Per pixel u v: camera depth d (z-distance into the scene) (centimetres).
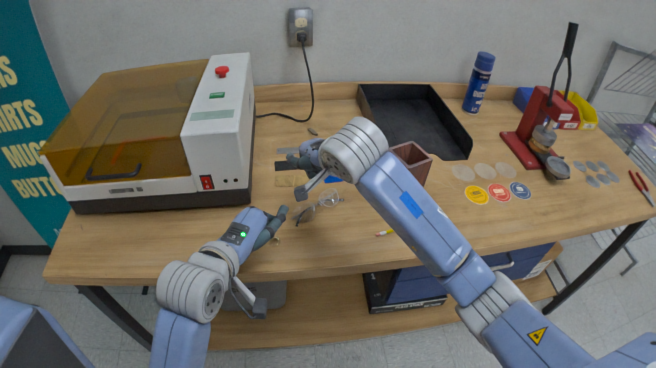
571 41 67.5
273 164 84.0
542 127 85.7
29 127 85.6
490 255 71.9
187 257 62.8
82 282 58.9
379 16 92.4
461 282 41.0
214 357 126.3
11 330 11.7
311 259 63.6
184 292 35.7
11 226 136.4
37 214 114.1
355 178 41.5
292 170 82.4
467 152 86.4
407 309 127.1
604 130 127.8
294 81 105.7
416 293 80.4
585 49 103.0
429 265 44.1
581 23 94.8
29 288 139.1
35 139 89.3
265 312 41.3
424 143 91.5
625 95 121.0
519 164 86.7
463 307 41.5
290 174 81.4
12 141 87.6
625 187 80.6
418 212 41.3
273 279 63.4
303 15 85.3
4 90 74.4
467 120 102.7
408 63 104.9
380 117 100.7
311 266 62.5
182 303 35.6
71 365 15.9
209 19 87.0
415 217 41.2
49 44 80.7
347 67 104.1
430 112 104.3
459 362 124.8
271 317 124.7
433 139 93.1
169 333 35.4
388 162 41.7
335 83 105.1
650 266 152.2
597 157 91.5
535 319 30.1
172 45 90.7
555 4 89.9
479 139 94.9
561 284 150.0
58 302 136.1
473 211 73.2
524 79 112.5
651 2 85.1
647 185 81.7
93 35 82.8
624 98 122.4
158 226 68.3
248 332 119.6
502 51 103.4
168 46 90.6
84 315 133.3
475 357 125.9
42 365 13.4
